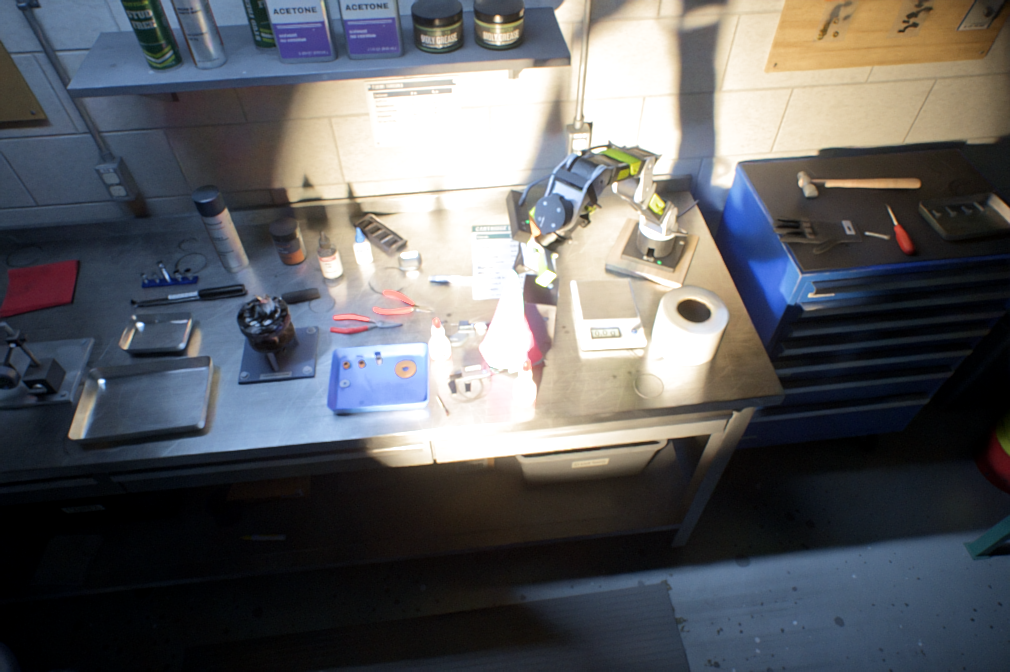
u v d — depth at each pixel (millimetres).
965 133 1900
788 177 1824
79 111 1527
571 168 1166
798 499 2273
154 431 1359
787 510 2247
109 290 1663
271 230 1649
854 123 1828
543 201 1125
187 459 1368
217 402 1439
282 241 1651
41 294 1646
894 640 1971
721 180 1931
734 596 2060
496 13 1294
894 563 2124
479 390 1457
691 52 1612
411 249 1756
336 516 2031
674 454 2166
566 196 1143
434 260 1728
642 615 2021
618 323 1548
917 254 1618
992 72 1754
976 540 2119
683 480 2104
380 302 1631
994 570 2107
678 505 2048
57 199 1722
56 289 1657
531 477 2030
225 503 2060
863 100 1774
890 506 2253
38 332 1573
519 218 1162
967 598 2050
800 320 1720
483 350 1469
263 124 1628
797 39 1604
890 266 1597
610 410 1421
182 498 2071
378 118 1648
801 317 1711
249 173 1730
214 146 1658
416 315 1602
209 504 1998
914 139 1895
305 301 1635
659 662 1933
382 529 2003
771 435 2185
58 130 1578
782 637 1979
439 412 1420
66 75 1468
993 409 2509
